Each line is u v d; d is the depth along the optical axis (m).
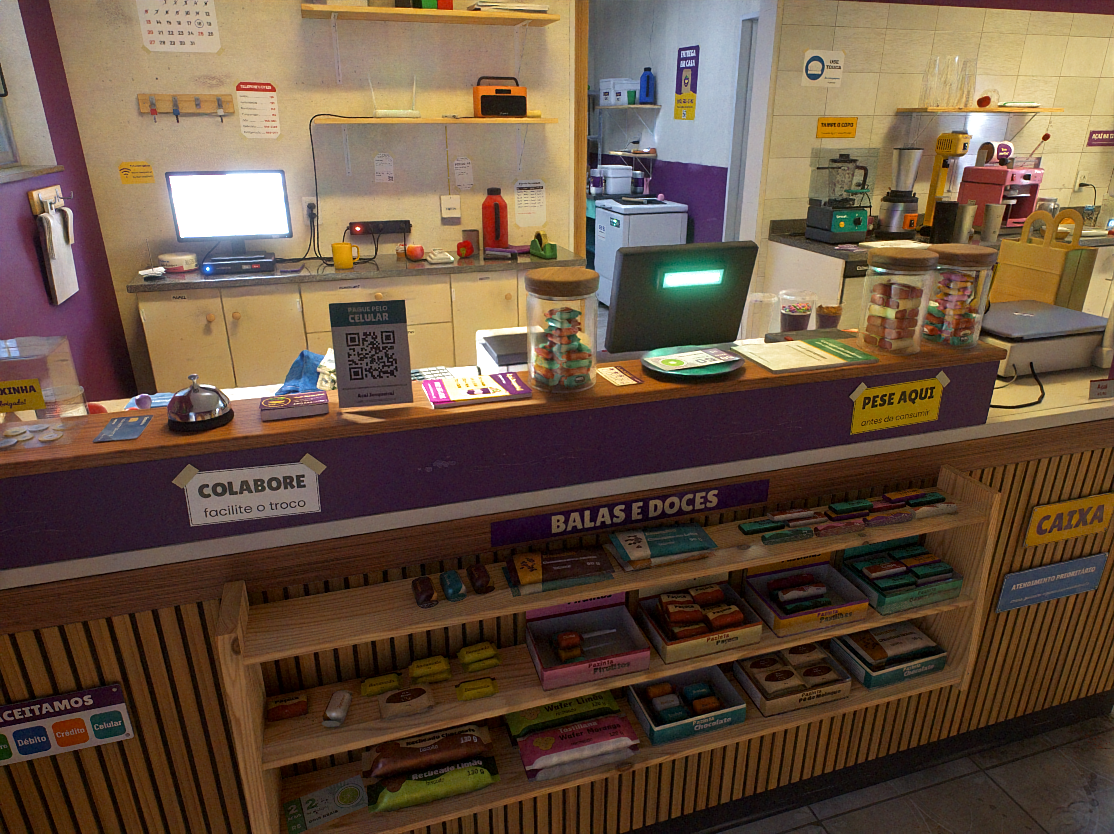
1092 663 1.819
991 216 3.586
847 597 1.352
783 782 1.612
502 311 3.197
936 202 3.502
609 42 6.886
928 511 1.306
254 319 2.900
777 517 1.274
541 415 1.110
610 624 1.286
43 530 0.950
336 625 1.034
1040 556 1.605
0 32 2.380
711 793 1.551
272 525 1.042
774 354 1.294
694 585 1.316
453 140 3.254
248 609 1.064
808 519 1.288
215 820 1.194
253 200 2.910
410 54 3.083
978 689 1.716
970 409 1.378
